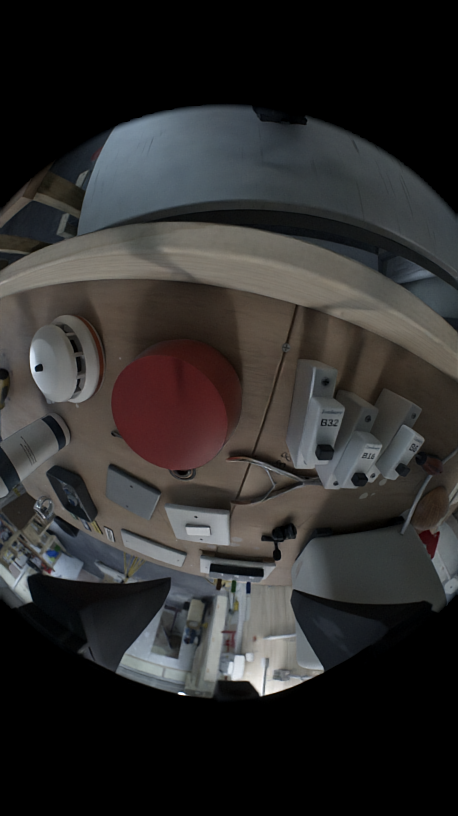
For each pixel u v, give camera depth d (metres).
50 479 0.241
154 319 0.149
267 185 0.093
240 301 0.137
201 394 0.114
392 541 0.173
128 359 0.166
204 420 0.120
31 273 0.078
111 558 2.754
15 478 0.120
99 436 0.209
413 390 0.142
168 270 0.104
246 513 0.229
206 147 0.074
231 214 0.127
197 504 0.232
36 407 0.211
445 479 0.180
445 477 0.179
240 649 0.868
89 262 0.082
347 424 0.131
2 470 0.104
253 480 0.204
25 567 3.064
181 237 0.067
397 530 0.187
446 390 0.134
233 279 0.105
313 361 0.136
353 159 0.056
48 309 0.151
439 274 0.110
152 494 0.225
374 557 0.160
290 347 0.146
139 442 0.134
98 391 0.184
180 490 0.225
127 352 0.163
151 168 0.087
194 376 0.110
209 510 0.204
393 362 0.137
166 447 0.132
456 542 0.164
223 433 0.123
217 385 0.114
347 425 0.130
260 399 0.167
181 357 0.110
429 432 0.156
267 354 0.151
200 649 2.169
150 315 0.148
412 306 0.063
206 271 0.098
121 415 0.127
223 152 0.078
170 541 0.289
